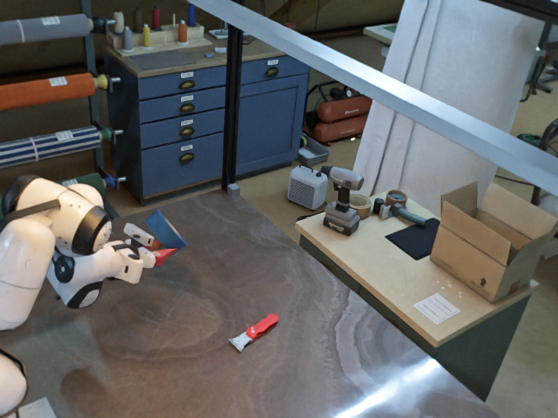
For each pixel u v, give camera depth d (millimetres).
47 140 2828
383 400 1585
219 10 841
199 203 2298
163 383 1570
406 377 1659
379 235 2192
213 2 857
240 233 2158
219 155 3636
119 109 3384
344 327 1802
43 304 1774
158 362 1628
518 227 2008
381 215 2279
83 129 2935
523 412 2517
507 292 1950
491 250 1859
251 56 3393
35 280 1096
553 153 4645
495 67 2409
